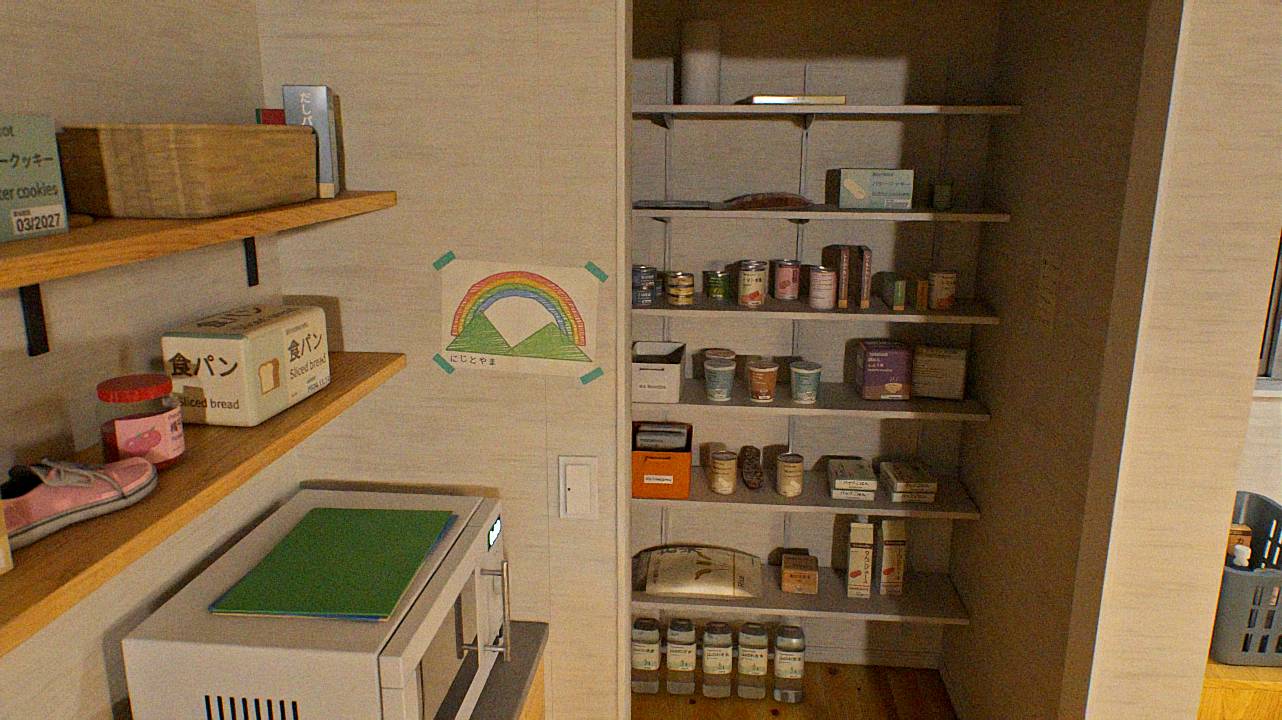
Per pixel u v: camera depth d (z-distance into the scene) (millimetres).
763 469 2906
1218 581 1525
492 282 1518
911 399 2646
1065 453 1970
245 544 1343
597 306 1513
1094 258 1842
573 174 1465
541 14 1411
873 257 2732
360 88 1464
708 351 2767
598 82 1427
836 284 2664
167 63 1225
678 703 2836
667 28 2632
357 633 1107
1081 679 1620
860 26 2582
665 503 2661
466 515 1449
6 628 697
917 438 2852
